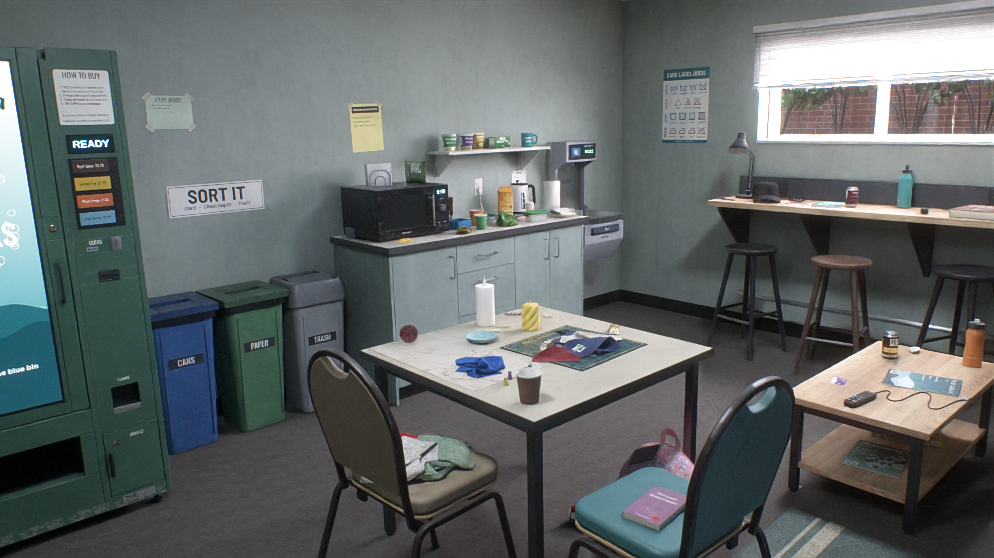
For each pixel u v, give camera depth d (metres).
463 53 4.704
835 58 4.551
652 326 5.414
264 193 3.926
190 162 3.641
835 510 2.854
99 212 2.679
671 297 5.802
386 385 2.628
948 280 4.297
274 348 3.723
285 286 3.788
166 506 2.998
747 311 5.317
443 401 4.055
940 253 4.306
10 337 2.547
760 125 5.049
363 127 4.280
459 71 4.702
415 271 3.955
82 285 2.681
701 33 5.239
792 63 4.761
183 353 3.405
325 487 3.125
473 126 4.846
